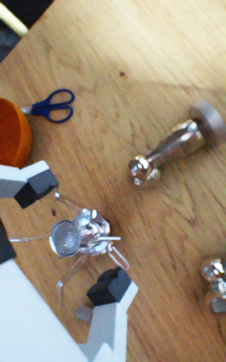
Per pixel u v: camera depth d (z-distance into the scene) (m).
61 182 0.327
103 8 0.327
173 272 0.257
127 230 0.283
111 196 0.295
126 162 0.291
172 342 0.251
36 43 0.371
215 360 0.234
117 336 0.100
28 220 0.344
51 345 0.075
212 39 0.264
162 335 0.256
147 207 0.276
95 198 0.304
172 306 0.254
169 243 0.262
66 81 0.340
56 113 0.342
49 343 0.074
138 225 0.278
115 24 0.317
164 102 0.279
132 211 0.282
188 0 0.279
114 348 0.096
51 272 0.320
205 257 0.246
